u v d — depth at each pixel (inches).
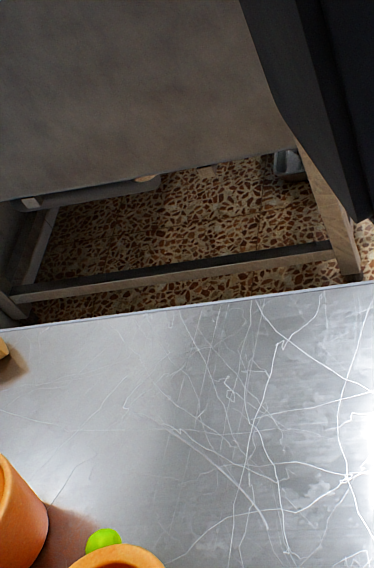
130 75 45.89
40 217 70.72
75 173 53.07
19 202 61.06
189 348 15.51
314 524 12.34
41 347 16.89
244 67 44.75
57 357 16.54
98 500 13.94
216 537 12.75
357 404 13.45
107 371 15.83
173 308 16.40
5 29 44.22
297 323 15.02
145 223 71.81
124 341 16.21
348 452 12.93
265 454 13.41
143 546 13.09
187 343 15.61
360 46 2.63
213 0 41.51
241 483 13.21
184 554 12.75
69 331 16.93
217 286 63.69
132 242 70.68
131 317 16.60
